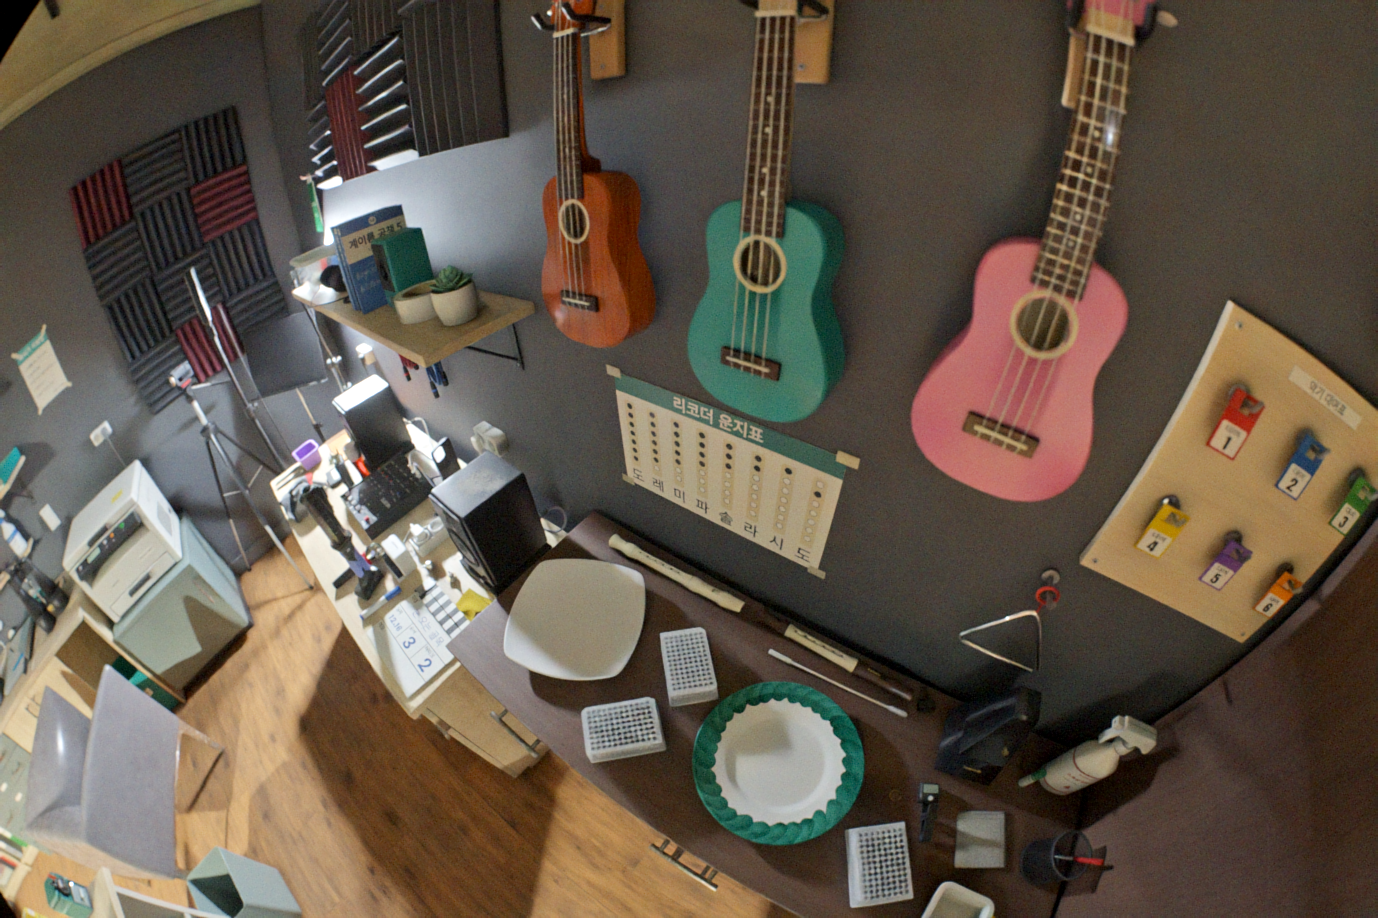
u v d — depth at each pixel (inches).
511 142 23.22
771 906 40.42
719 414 27.20
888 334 18.73
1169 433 12.67
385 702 56.56
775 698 28.98
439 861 40.80
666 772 25.71
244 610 60.53
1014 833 20.89
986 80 10.53
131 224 28.43
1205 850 8.97
